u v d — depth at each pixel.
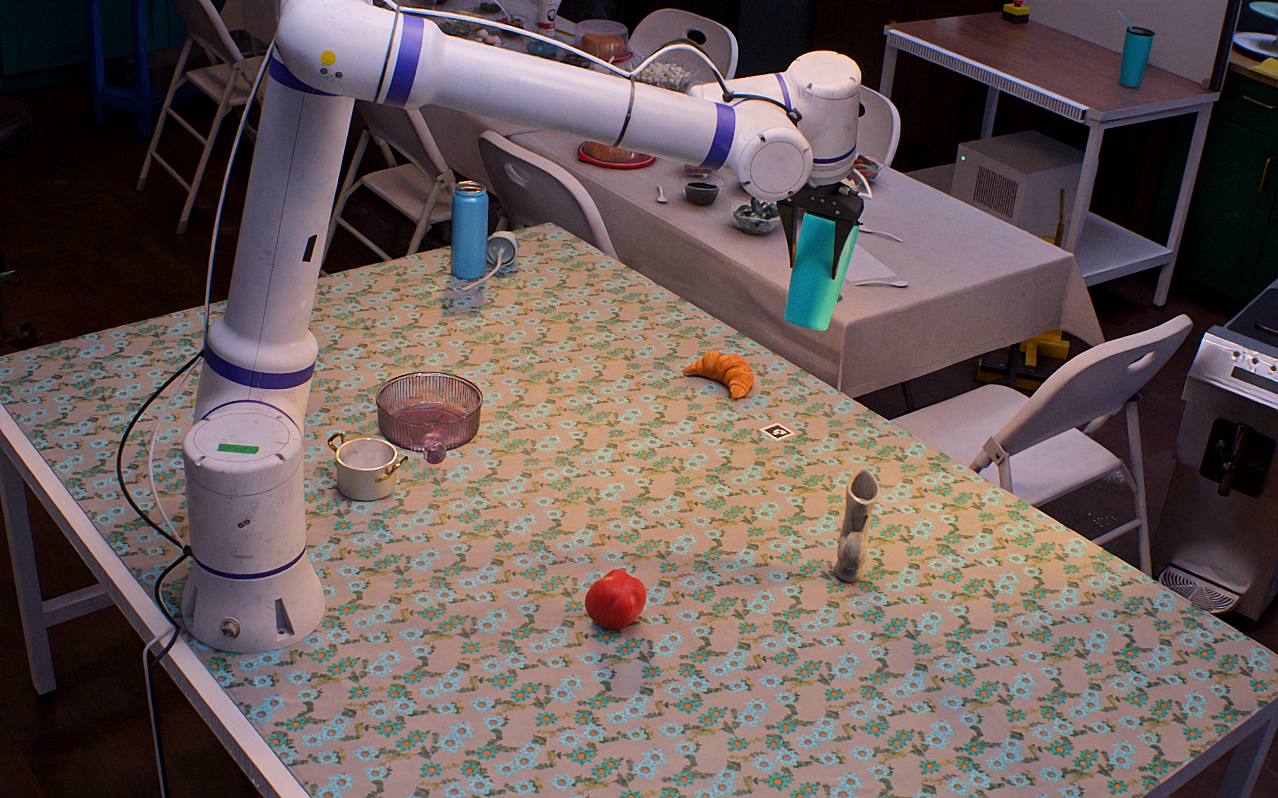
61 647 3.205
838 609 2.241
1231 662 2.182
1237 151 4.907
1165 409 4.511
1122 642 2.211
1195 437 3.415
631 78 1.913
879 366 3.294
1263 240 4.922
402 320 2.955
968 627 2.222
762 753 1.958
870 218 3.674
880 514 2.473
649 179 3.792
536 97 1.855
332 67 1.776
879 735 2.002
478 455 2.545
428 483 2.460
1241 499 3.447
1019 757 1.979
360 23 1.776
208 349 2.112
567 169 3.846
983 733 2.017
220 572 2.019
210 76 5.272
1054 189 5.057
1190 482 3.520
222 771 2.925
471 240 3.091
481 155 3.848
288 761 1.880
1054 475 3.304
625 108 1.886
